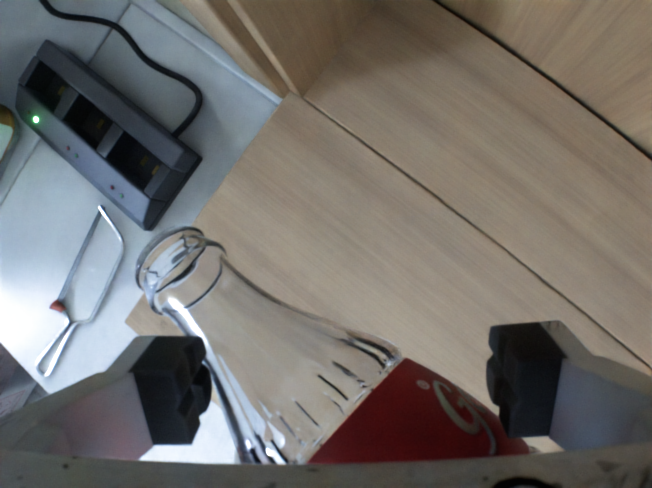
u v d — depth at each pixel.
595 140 0.392
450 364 0.414
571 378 0.075
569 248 0.397
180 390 0.084
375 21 0.422
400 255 0.420
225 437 0.524
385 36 0.421
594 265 0.393
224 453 0.525
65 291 0.549
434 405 0.083
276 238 0.438
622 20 0.271
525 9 0.338
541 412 0.081
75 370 0.555
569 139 0.396
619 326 0.390
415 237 0.418
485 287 0.409
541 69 0.401
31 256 0.564
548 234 0.400
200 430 0.529
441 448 0.076
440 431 0.079
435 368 0.416
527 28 0.359
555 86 0.397
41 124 0.514
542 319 0.401
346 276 0.428
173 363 0.084
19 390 1.282
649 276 0.385
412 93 0.417
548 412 0.081
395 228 0.421
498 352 0.089
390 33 0.420
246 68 0.400
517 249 0.404
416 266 0.418
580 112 0.394
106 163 0.487
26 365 0.568
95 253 0.549
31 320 0.566
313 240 0.433
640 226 0.386
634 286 0.388
